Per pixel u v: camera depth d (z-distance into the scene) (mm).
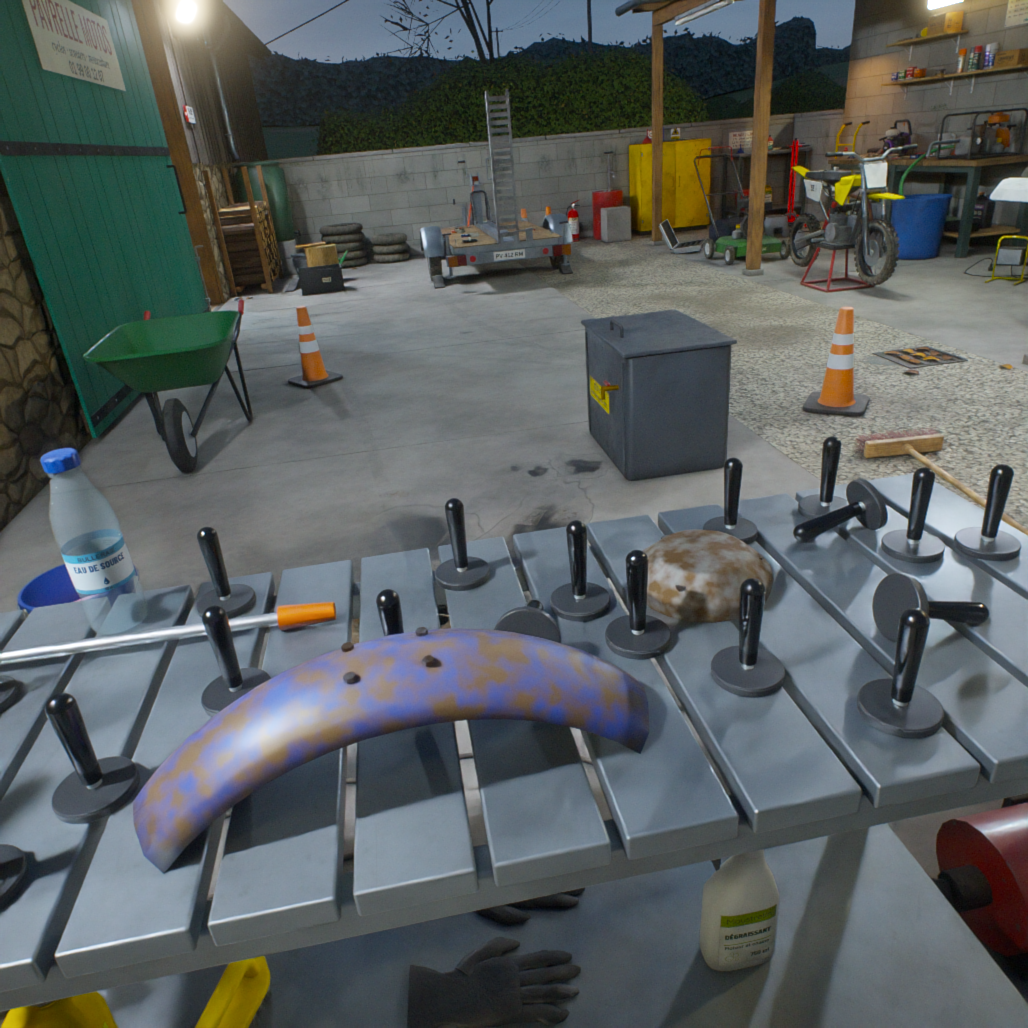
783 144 10300
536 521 2750
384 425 3864
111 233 4601
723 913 972
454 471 3239
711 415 2935
